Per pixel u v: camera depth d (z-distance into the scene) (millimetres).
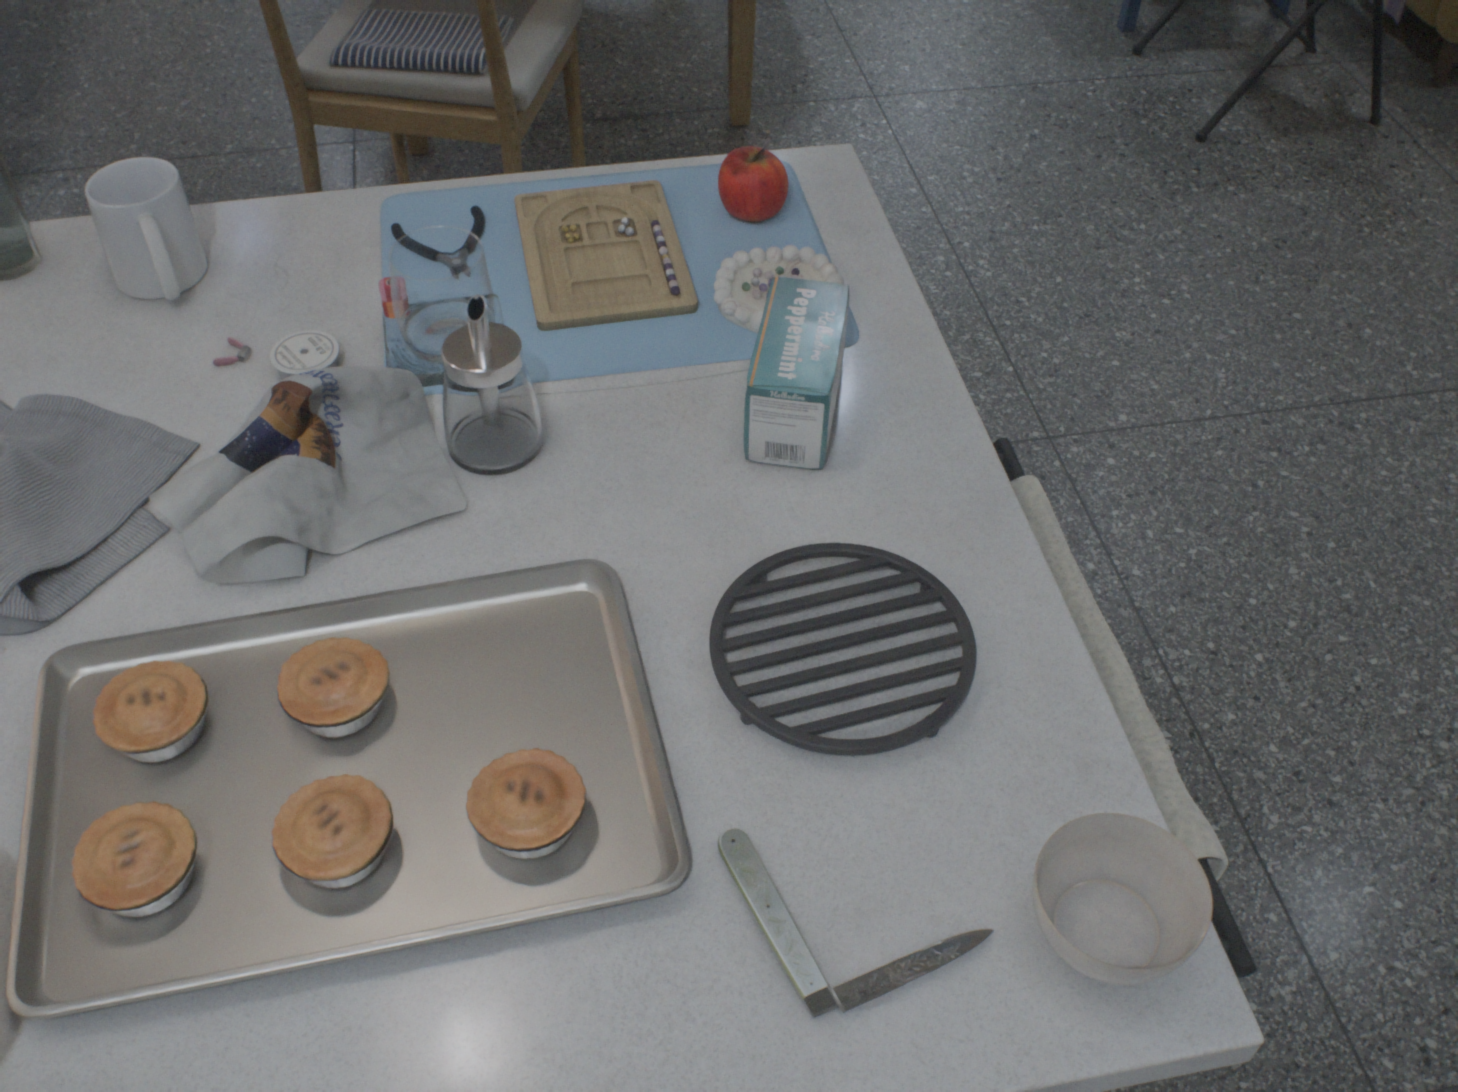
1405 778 1971
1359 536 2299
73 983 779
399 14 2531
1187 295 2746
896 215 2919
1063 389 2543
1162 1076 776
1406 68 3411
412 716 910
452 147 3080
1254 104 3268
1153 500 2350
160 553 1007
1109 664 1069
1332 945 1792
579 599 981
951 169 3045
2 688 922
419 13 2535
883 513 1045
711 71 3327
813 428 1043
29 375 1142
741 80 3060
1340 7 3632
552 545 1018
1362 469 2410
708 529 1032
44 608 964
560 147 3084
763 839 853
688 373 1153
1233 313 2708
